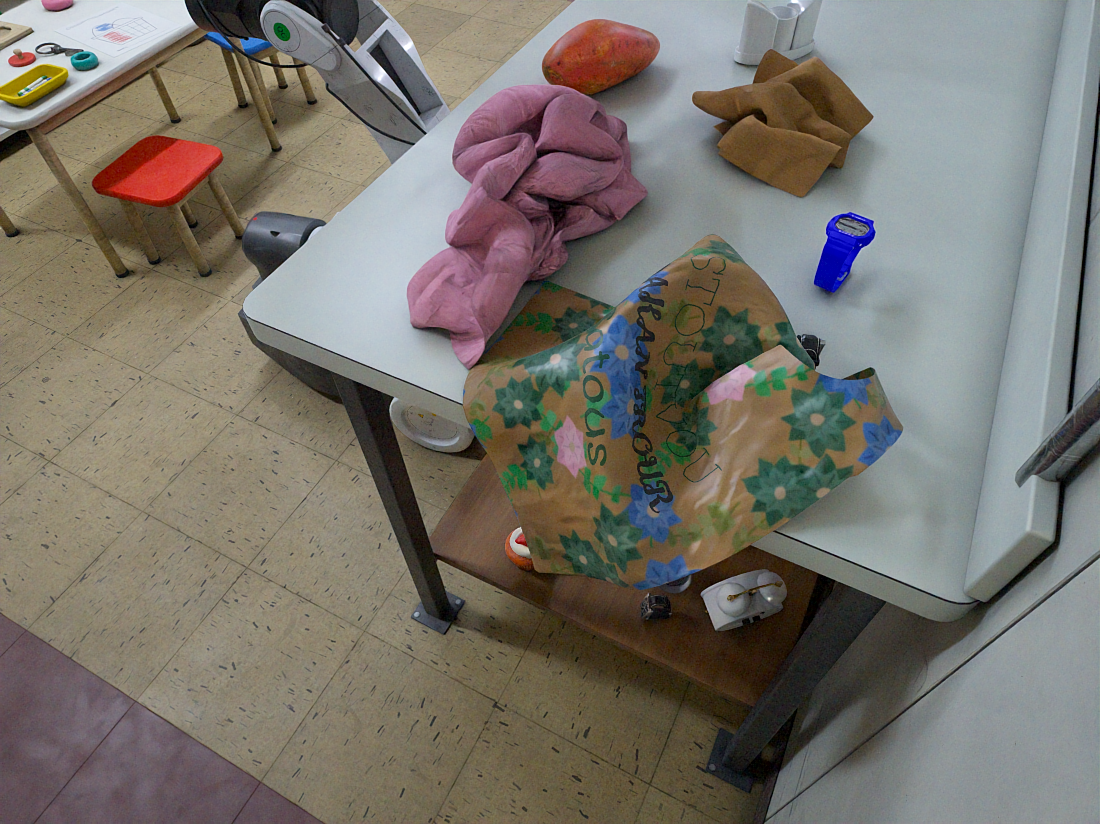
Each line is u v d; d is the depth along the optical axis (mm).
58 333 1963
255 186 2367
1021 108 976
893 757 636
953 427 649
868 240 704
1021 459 536
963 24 1129
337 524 1581
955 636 599
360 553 1536
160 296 2047
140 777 1274
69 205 2322
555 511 656
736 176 892
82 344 1936
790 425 591
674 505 607
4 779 1276
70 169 2449
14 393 1833
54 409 1798
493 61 2858
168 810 1241
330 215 2264
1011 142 926
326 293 775
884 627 850
